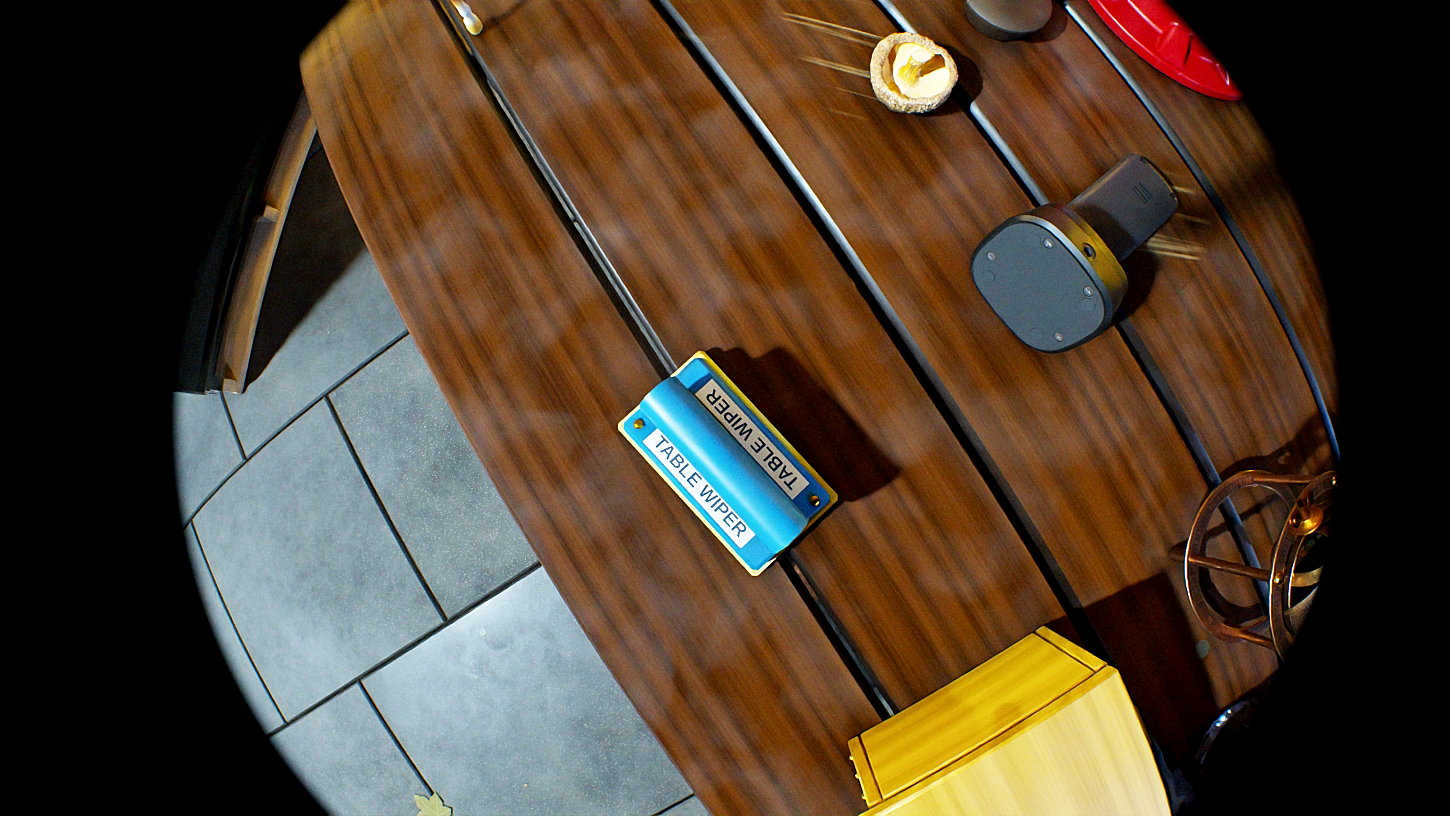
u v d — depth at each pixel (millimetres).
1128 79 321
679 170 312
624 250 309
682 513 299
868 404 303
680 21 321
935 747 245
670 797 1014
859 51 318
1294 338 309
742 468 245
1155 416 303
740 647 294
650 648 294
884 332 306
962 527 299
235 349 1049
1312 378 307
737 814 288
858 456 302
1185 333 306
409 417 1064
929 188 312
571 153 313
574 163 313
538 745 1021
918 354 307
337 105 317
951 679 293
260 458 1056
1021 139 314
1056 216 245
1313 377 306
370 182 312
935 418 303
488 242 309
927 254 309
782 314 307
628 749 1021
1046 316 276
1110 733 222
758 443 280
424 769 1014
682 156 313
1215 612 295
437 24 320
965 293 307
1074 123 315
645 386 304
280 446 1058
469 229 310
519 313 307
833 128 314
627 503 299
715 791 289
